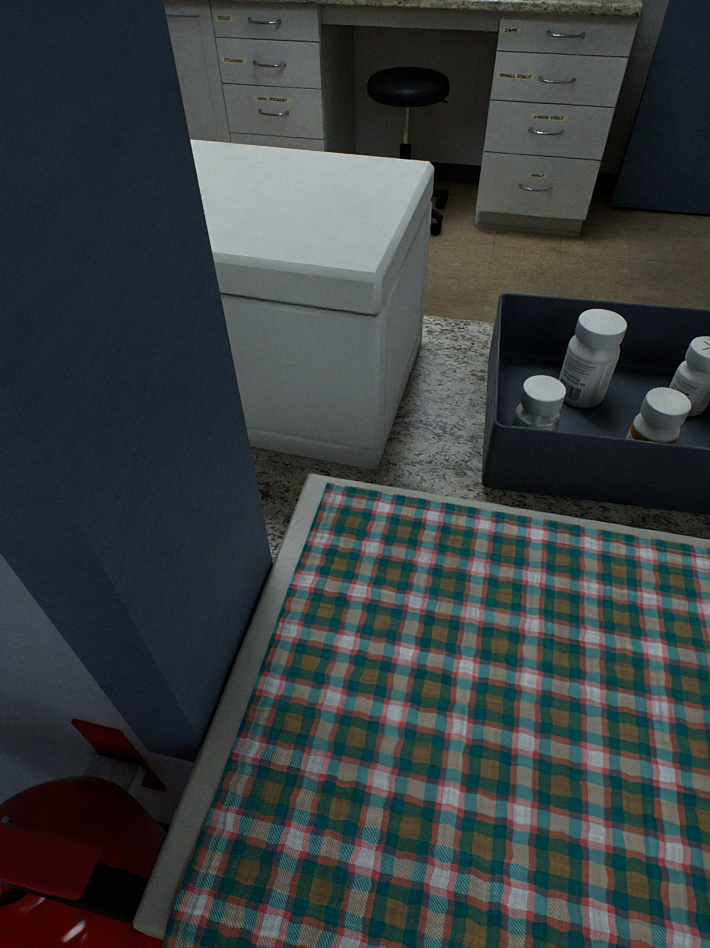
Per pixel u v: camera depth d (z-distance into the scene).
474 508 0.518
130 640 0.297
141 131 0.226
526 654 0.428
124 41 0.209
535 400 0.616
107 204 0.214
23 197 0.176
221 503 0.363
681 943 0.319
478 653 0.429
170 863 0.347
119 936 0.403
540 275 2.707
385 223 0.560
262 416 0.649
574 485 0.621
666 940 0.319
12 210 0.173
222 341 0.327
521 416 0.643
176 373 0.283
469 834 0.354
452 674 0.419
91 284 0.212
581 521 0.509
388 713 0.401
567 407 0.729
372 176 0.631
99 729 0.457
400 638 0.438
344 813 0.362
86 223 0.205
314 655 0.430
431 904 0.331
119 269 0.227
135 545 0.271
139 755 0.494
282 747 0.387
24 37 0.167
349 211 0.577
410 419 0.723
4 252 0.173
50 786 0.444
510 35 2.376
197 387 0.306
